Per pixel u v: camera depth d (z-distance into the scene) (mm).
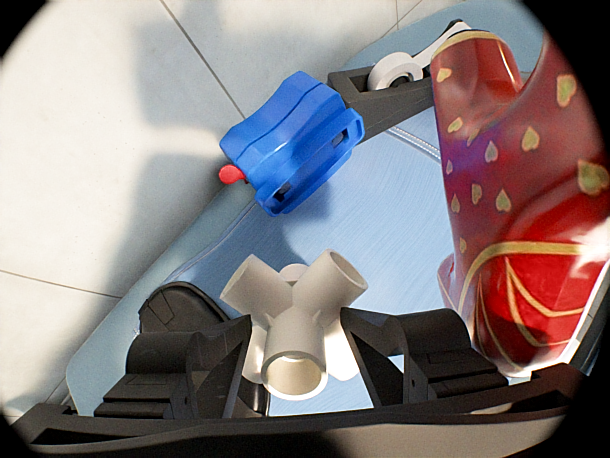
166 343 85
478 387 62
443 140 96
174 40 247
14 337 313
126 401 69
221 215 362
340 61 402
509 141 58
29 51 177
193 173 357
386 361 120
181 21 240
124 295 379
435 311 88
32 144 220
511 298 70
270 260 315
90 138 252
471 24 330
